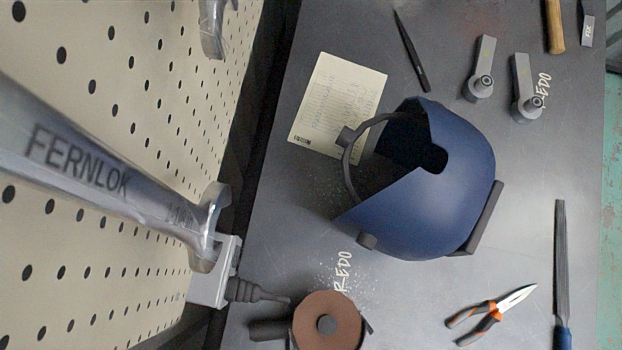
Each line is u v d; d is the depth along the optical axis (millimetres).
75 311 195
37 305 161
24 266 147
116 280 239
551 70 902
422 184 515
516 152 851
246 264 752
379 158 820
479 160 539
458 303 772
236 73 466
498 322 771
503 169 840
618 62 1877
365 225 567
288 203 783
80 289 195
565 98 890
